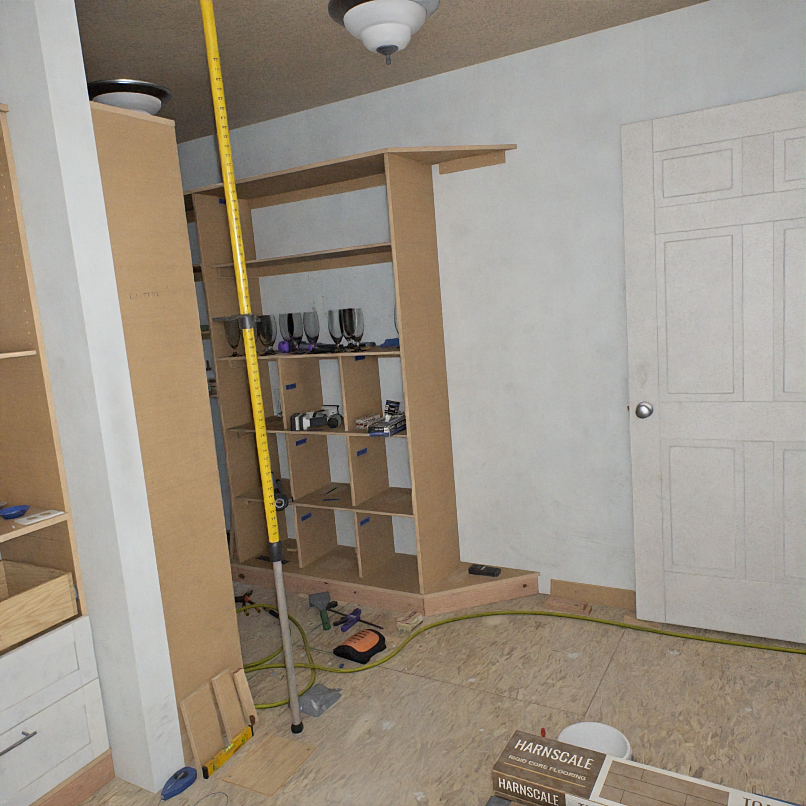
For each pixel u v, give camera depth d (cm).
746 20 246.7
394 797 201.1
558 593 319.0
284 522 399.6
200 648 227.7
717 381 258.6
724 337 254.9
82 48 246.7
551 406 307.8
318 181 334.1
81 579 210.9
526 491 321.1
